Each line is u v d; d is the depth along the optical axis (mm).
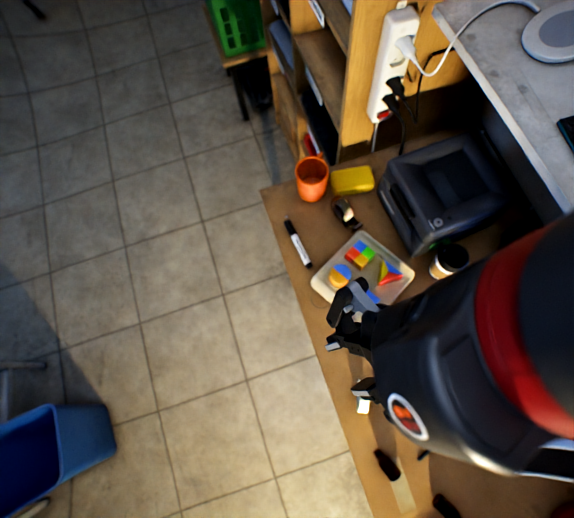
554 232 114
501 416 133
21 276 1719
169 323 1617
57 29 2247
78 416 1283
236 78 1676
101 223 1794
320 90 955
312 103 1173
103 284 1689
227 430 1464
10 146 1975
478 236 868
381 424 743
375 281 828
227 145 1914
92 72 2133
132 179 1870
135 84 2085
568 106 503
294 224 898
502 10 567
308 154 1472
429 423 140
